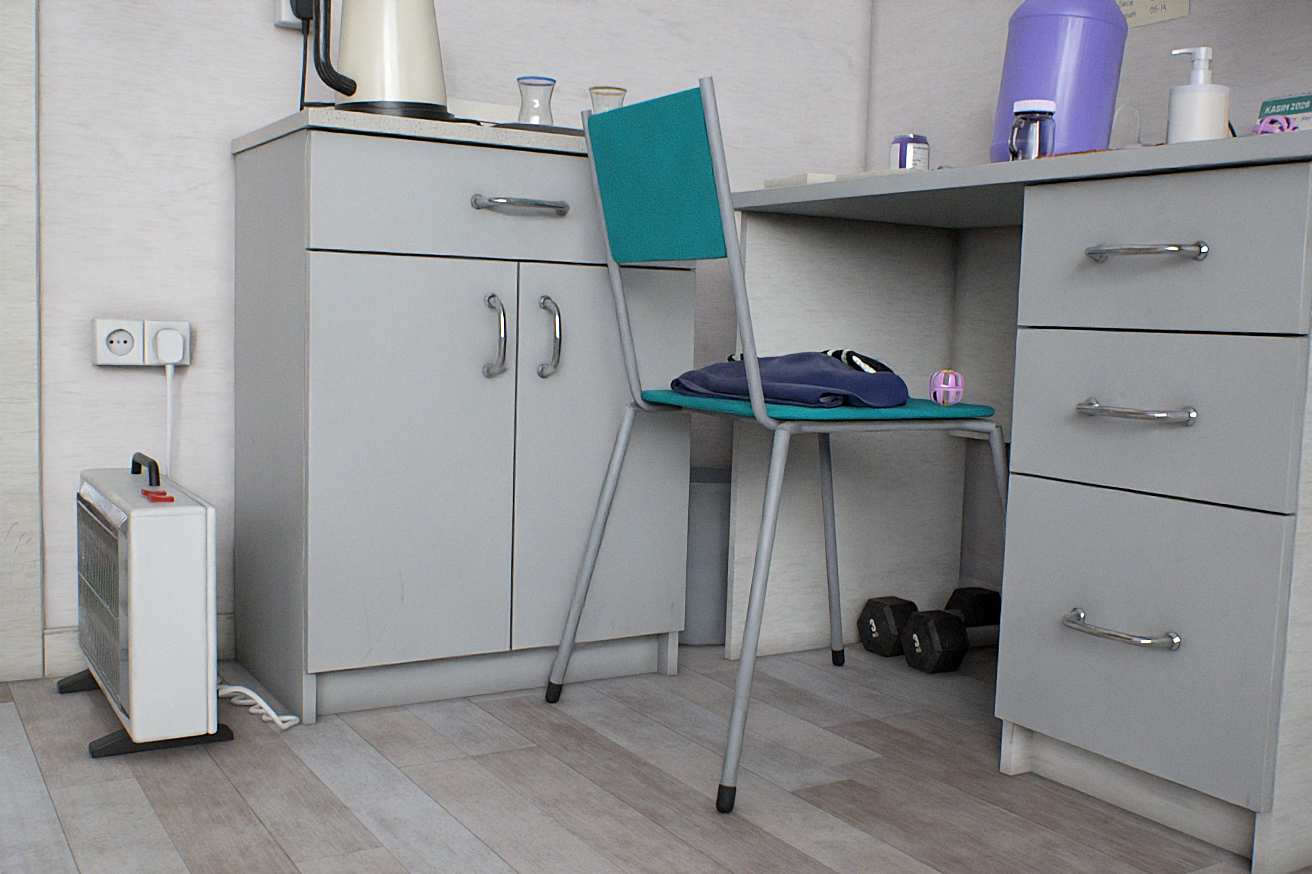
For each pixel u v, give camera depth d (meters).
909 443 2.290
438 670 1.855
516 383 1.825
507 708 1.832
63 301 1.876
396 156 1.700
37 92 1.822
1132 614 1.432
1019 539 1.571
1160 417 1.354
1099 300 1.461
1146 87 2.042
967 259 2.283
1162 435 1.394
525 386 1.830
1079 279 1.484
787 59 2.497
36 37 1.813
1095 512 1.473
